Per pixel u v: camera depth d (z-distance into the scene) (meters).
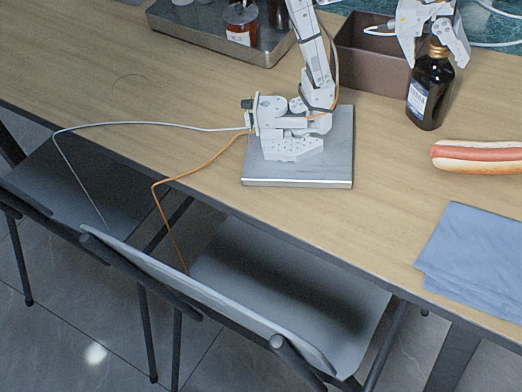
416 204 0.705
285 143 0.757
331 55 0.829
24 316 1.507
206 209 1.680
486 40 0.897
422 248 0.662
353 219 0.699
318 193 0.732
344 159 0.746
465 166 0.706
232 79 0.908
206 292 0.581
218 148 0.807
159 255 1.587
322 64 0.646
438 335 1.355
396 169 0.746
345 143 0.765
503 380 1.279
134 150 0.822
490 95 0.818
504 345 0.597
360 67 0.819
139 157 0.811
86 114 0.886
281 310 0.955
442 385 0.888
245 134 0.821
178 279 0.628
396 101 0.832
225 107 0.865
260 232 1.065
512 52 0.871
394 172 0.743
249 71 0.917
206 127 0.839
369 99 0.842
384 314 1.400
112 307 1.494
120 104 0.894
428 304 0.624
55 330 1.470
